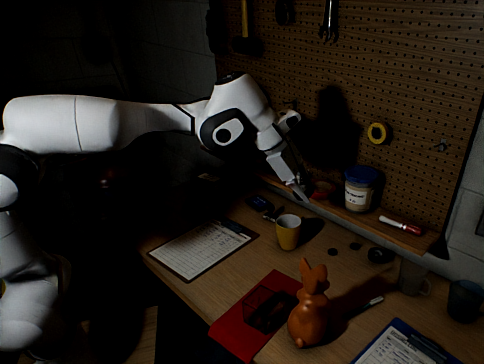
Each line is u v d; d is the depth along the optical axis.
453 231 1.023
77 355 0.844
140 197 1.216
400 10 0.860
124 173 1.794
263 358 0.824
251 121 0.746
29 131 0.573
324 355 0.838
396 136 1.003
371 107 1.021
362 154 1.110
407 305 0.991
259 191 1.528
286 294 1.001
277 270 1.091
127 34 1.883
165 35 1.640
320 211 1.386
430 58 0.856
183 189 1.511
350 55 1.001
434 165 0.959
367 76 0.990
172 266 1.078
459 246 1.029
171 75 1.743
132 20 1.790
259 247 1.187
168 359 1.297
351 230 1.309
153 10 1.626
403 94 0.939
